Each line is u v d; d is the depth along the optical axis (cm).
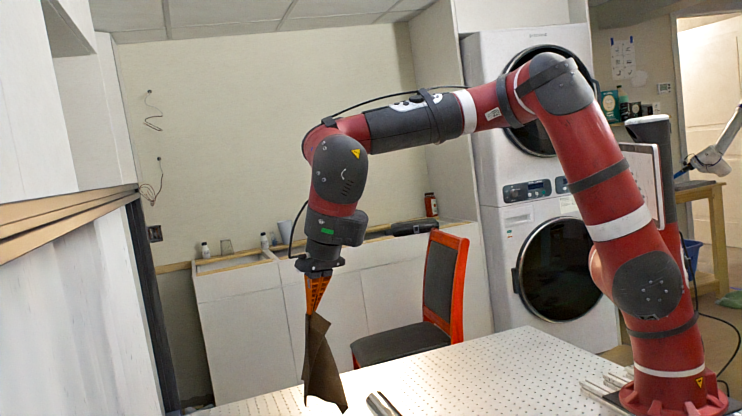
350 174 94.9
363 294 311.7
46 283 71.6
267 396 168.2
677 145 449.3
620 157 99.6
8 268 58.0
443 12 326.6
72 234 92.5
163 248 338.8
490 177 314.5
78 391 74.7
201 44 338.0
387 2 318.2
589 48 320.9
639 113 426.8
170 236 339.6
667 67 441.6
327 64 361.5
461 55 323.0
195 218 343.2
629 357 329.5
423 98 111.5
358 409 151.2
